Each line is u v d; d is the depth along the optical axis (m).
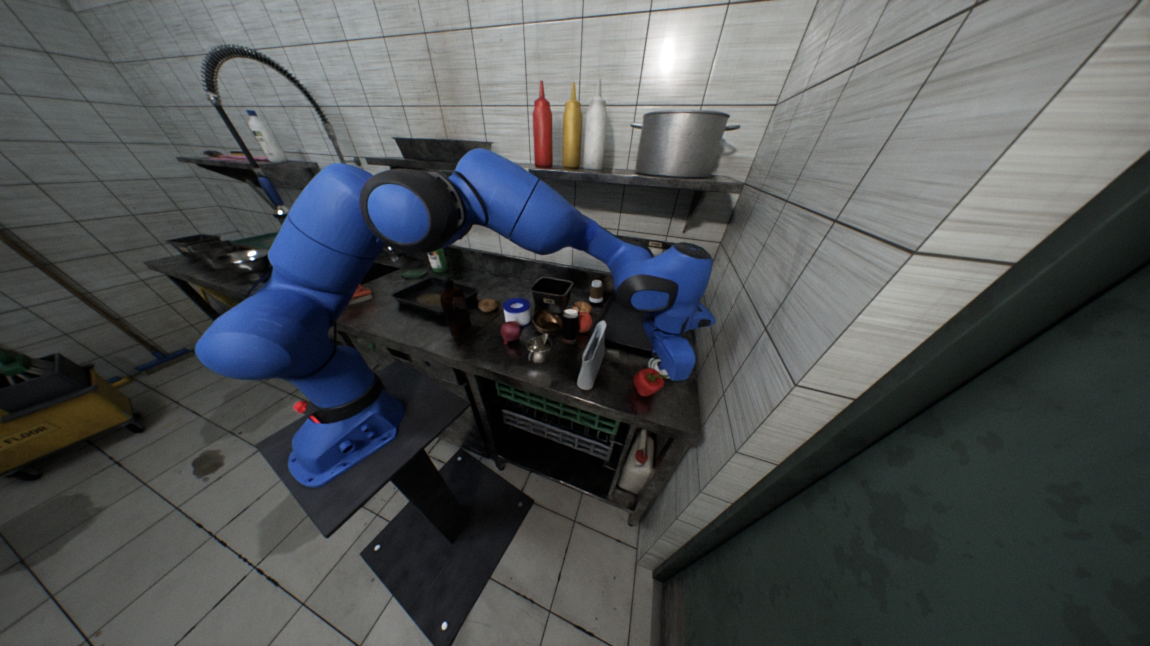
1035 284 0.208
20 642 0.838
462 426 1.163
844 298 0.305
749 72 0.683
